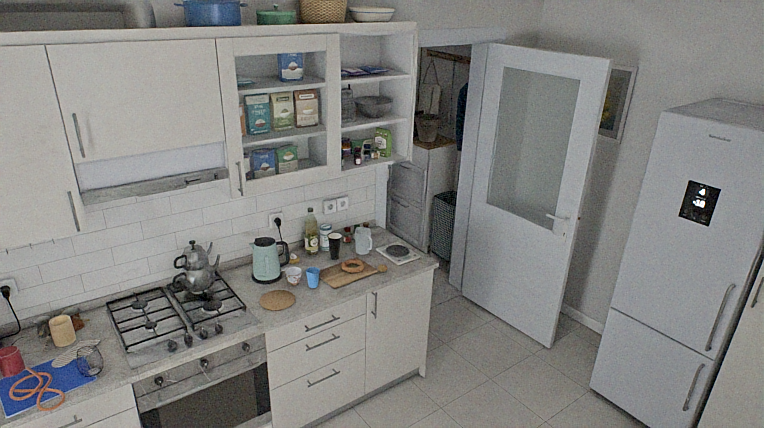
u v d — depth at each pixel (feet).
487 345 12.398
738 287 8.126
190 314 8.226
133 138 6.757
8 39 5.678
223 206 9.039
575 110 10.240
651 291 9.319
